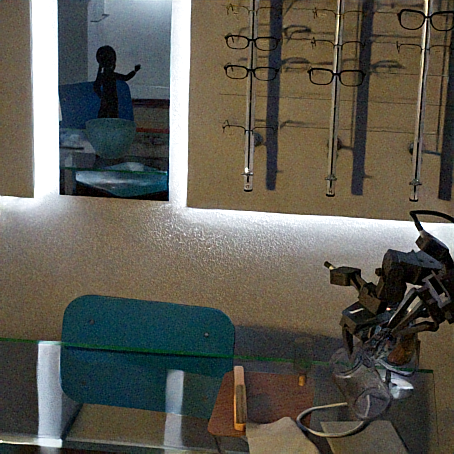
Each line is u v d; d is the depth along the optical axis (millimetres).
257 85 3359
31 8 3391
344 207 3425
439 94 3305
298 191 3429
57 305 3715
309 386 2660
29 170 3509
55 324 3733
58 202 3621
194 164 3444
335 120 3214
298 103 3359
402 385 2656
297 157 3402
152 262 3638
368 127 3354
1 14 3391
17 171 3514
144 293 3669
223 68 3357
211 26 3329
